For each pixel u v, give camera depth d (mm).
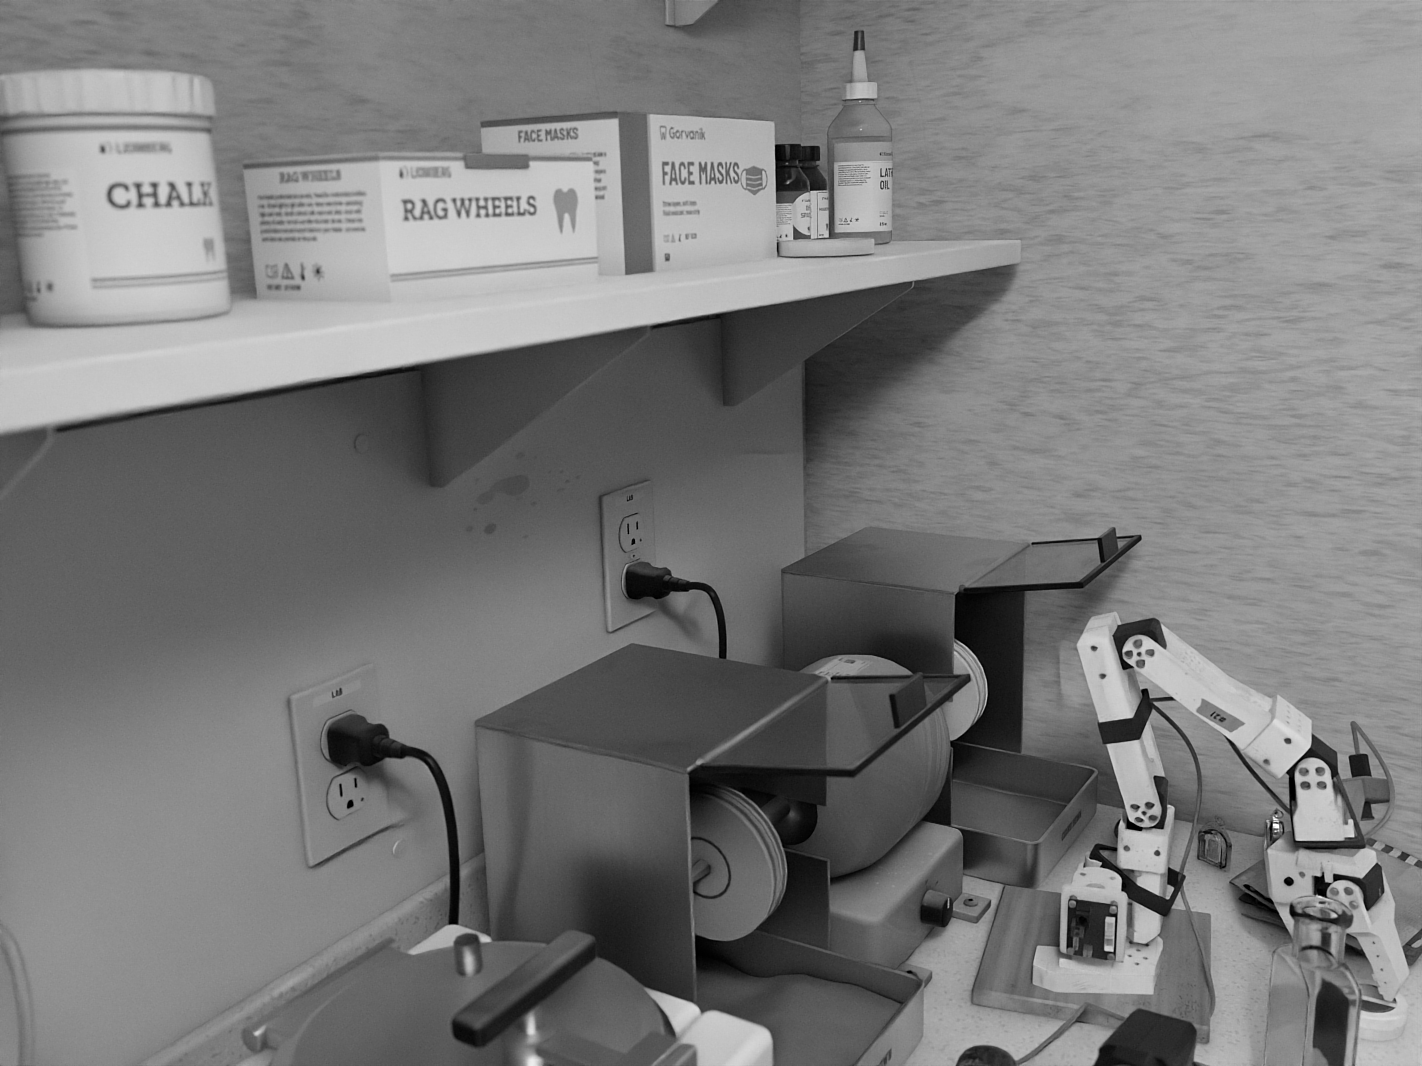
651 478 1148
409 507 908
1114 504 1239
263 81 784
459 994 710
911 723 783
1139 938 977
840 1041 898
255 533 802
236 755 807
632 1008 693
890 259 959
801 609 1181
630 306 701
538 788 841
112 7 701
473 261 702
